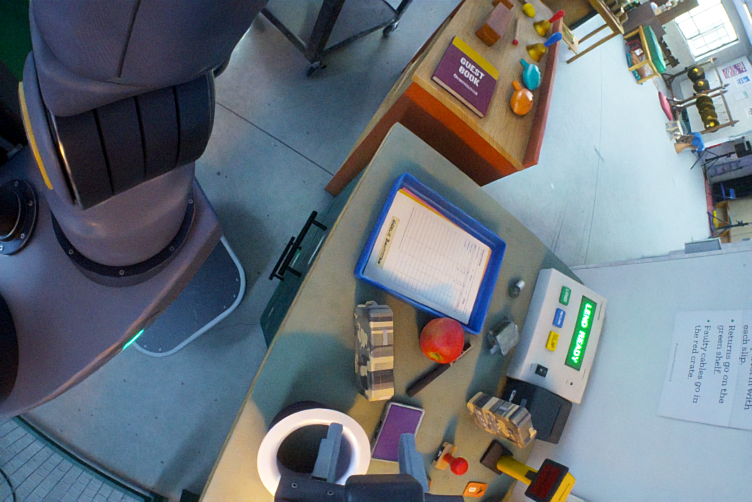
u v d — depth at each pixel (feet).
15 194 0.642
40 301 0.713
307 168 4.487
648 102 12.438
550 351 1.805
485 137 2.232
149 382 3.272
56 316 0.739
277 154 4.320
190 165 0.777
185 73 0.283
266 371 1.295
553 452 1.768
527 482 1.451
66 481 2.390
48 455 2.348
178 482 3.181
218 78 4.021
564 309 1.891
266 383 1.287
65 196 0.381
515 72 2.468
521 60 2.384
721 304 1.210
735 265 1.195
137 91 0.291
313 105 4.618
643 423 1.342
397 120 2.534
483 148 2.369
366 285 1.532
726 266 1.255
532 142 2.313
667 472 1.037
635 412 1.429
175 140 0.499
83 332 0.783
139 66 0.226
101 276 0.729
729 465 0.745
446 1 6.277
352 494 0.240
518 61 2.525
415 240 1.640
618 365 1.713
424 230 1.669
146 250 0.758
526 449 1.888
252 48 4.272
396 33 5.476
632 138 10.018
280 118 4.382
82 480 2.525
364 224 1.561
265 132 4.272
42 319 0.710
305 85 4.593
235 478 1.158
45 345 0.703
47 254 0.742
